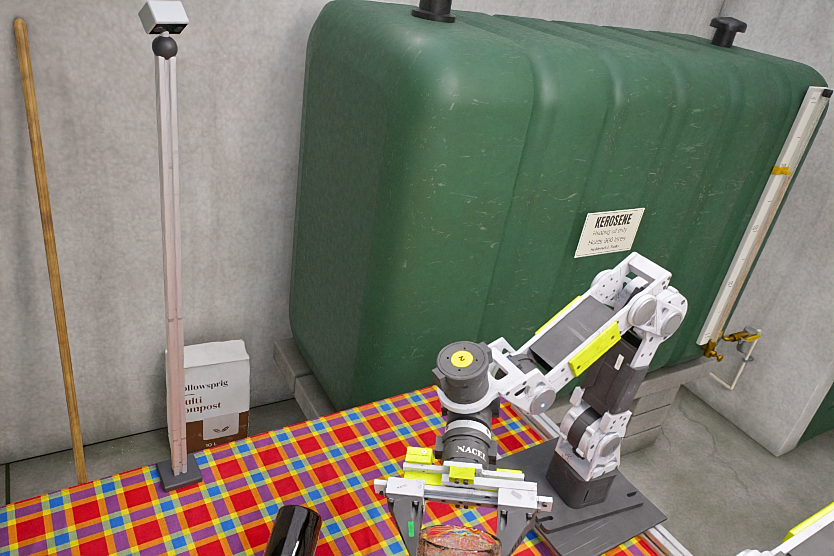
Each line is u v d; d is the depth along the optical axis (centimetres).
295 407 230.4
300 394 184.1
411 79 117.3
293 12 166.6
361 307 144.6
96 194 164.6
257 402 226.7
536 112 129.9
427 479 73.1
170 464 104.2
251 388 222.2
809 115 173.9
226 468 106.7
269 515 99.8
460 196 128.0
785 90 170.3
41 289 169.6
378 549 97.4
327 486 106.7
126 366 193.6
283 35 168.3
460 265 137.6
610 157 145.4
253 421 221.0
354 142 137.5
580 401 100.6
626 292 91.5
